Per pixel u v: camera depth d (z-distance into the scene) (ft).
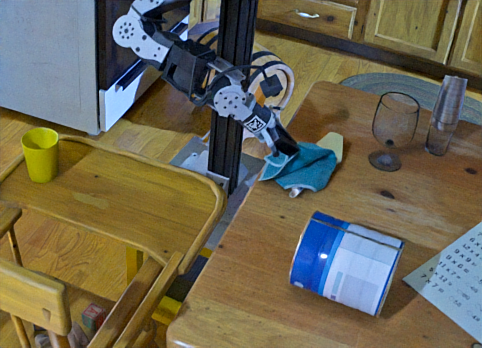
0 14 8.036
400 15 10.251
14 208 4.083
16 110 8.898
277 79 4.006
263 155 8.791
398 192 4.477
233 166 5.468
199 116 9.346
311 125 4.990
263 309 3.599
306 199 4.335
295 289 3.731
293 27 11.351
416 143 4.946
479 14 9.756
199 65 3.936
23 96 8.697
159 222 4.042
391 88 10.406
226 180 5.451
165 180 4.348
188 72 3.963
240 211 4.190
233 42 4.751
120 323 3.492
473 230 4.238
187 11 9.902
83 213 4.037
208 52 3.999
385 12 10.314
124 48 8.274
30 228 7.357
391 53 10.985
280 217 4.180
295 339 3.458
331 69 10.725
